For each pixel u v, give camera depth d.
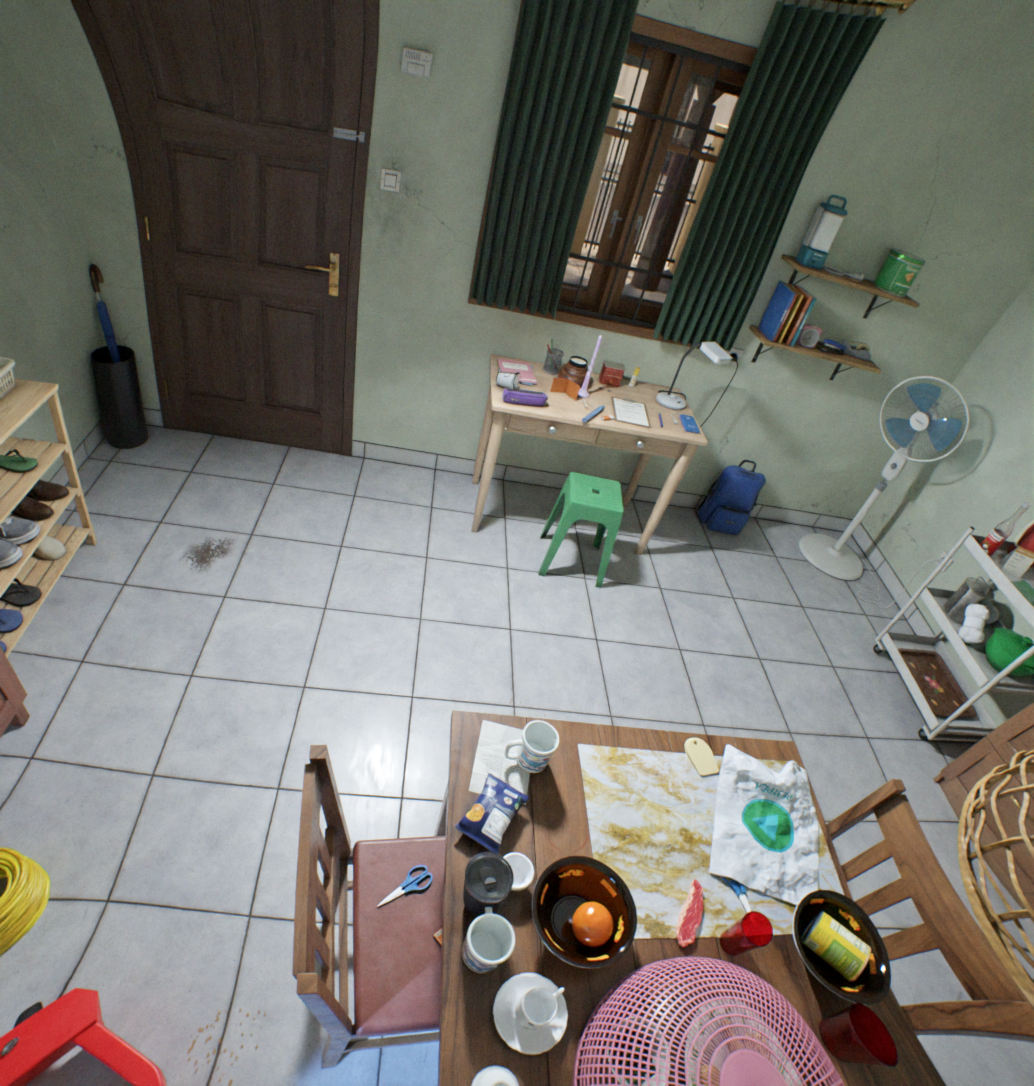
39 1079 1.384
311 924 0.965
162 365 2.992
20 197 2.200
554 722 1.462
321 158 2.408
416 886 1.392
